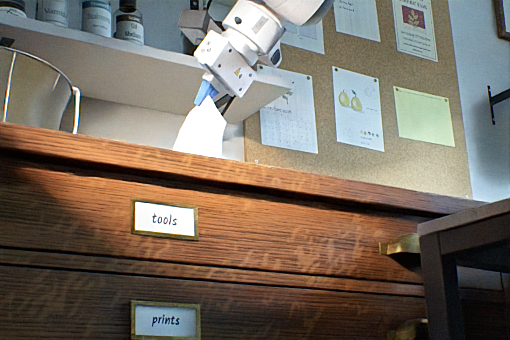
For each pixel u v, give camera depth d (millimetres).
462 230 1028
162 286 914
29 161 872
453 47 2494
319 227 1053
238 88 1437
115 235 901
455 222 1036
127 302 887
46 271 849
